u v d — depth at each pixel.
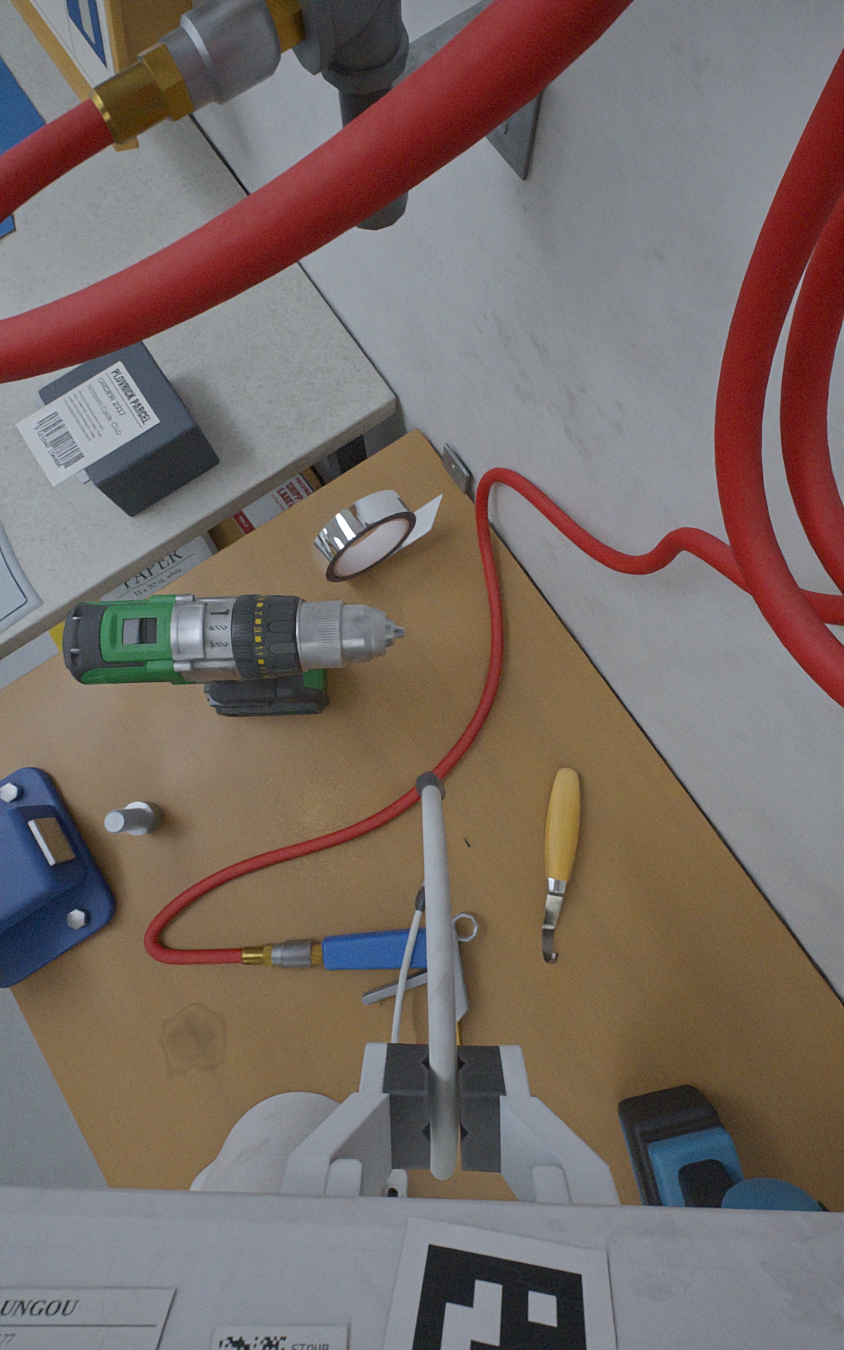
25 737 0.624
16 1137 1.397
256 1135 0.519
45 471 0.587
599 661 0.606
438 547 0.636
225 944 0.583
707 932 0.565
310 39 0.210
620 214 0.272
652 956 0.564
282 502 1.268
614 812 0.586
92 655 0.402
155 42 0.556
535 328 0.378
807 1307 0.083
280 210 0.105
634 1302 0.084
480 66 0.086
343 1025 0.567
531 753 0.598
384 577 0.634
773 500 0.290
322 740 0.610
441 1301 0.084
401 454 0.655
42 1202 0.101
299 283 0.693
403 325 0.552
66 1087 0.569
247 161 0.665
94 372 0.602
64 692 0.629
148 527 0.654
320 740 0.610
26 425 0.595
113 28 0.505
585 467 0.420
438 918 0.149
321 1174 0.112
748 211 0.222
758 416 0.172
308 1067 0.562
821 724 0.356
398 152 0.096
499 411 0.484
